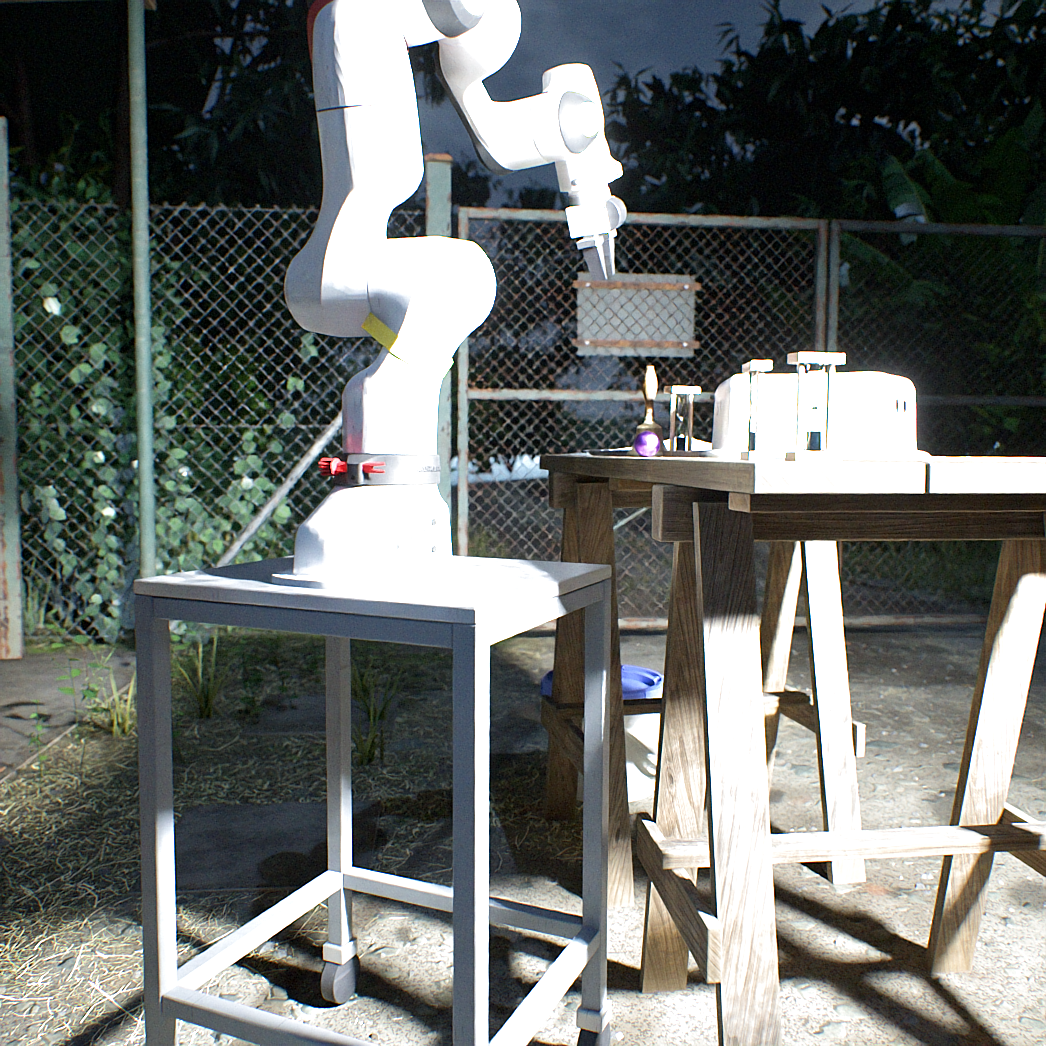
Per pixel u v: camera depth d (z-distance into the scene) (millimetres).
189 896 1777
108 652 3852
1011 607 1351
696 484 1129
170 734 1092
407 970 1530
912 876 1884
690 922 1146
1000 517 1253
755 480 965
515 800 2275
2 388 3596
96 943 1606
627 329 4057
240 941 1215
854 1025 1393
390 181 1045
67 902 1750
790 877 1875
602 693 1228
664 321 4071
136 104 3661
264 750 2637
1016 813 1429
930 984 1502
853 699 3228
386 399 1084
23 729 2797
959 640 4256
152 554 3800
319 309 1106
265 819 2127
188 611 1040
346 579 1017
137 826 2103
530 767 2512
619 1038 1356
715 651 1149
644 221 3994
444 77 1304
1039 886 1845
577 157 1490
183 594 1040
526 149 1427
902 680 3502
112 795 2289
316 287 1096
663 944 1448
